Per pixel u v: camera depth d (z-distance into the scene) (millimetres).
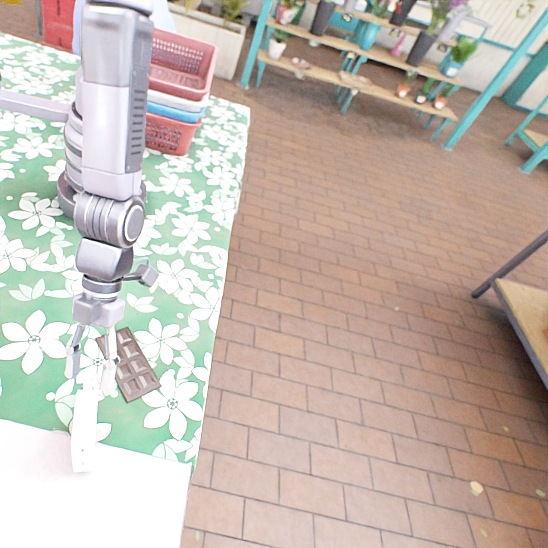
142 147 385
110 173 365
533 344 1867
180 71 1309
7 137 984
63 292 697
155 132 1060
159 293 747
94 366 614
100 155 362
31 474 495
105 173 367
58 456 516
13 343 609
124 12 305
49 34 3369
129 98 338
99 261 402
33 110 751
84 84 341
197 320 725
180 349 672
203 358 671
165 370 638
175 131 1057
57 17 3264
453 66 3868
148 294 739
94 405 466
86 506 485
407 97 3983
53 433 534
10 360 589
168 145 1087
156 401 598
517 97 5838
